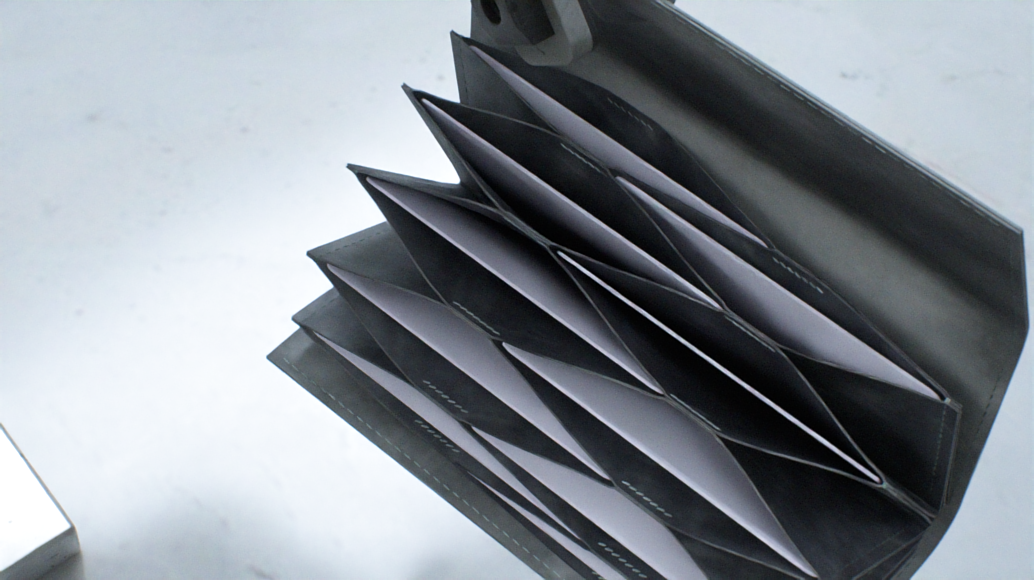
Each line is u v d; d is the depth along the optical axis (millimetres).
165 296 622
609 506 452
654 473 448
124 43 671
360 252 479
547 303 450
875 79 683
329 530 585
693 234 442
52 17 674
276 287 626
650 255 463
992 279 392
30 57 665
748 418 455
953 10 701
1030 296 642
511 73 463
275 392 607
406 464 476
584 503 451
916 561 467
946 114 677
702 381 461
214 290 624
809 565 418
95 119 654
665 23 393
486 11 395
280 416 603
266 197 643
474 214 496
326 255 475
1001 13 702
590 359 452
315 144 654
